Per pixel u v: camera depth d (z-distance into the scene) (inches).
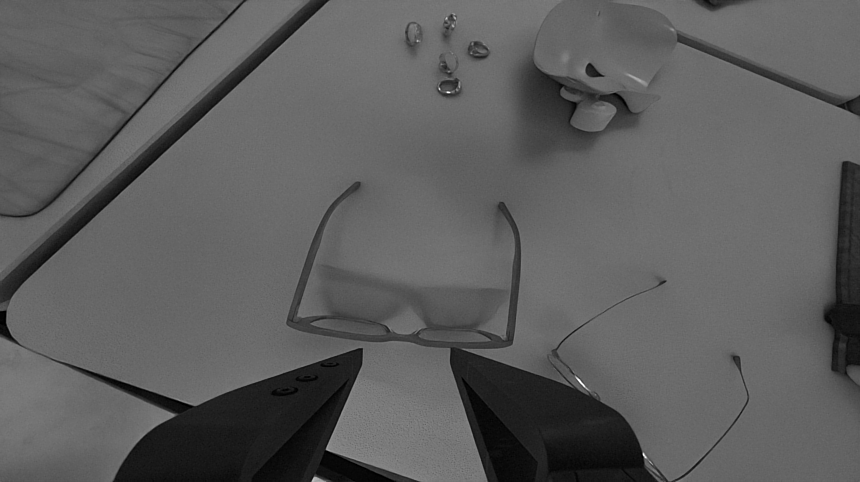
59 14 9.38
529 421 2.41
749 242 11.12
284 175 9.39
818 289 10.99
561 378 8.91
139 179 8.78
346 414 7.92
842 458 9.44
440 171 10.16
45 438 10.09
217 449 2.00
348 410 7.95
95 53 9.28
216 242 8.60
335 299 8.63
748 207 11.55
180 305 8.06
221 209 8.86
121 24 9.64
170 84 9.67
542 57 10.94
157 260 8.27
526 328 9.16
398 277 9.04
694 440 8.97
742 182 11.83
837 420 9.75
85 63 9.20
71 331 7.58
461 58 11.55
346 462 12.33
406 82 10.92
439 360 8.58
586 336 9.35
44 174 8.16
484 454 3.37
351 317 8.56
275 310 8.34
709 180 11.63
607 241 10.33
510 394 2.87
